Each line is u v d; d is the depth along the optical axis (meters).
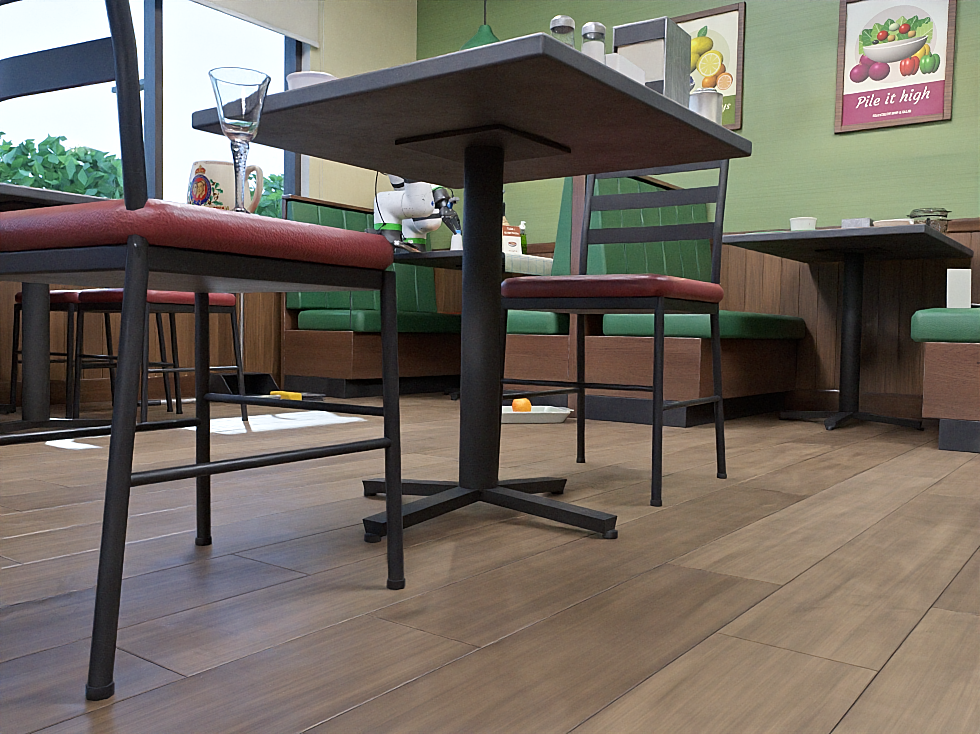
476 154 1.615
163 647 0.953
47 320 2.696
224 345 4.524
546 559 1.348
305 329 4.622
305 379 4.609
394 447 1.167
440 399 4.493
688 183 4.525
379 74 1.290
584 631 1.026
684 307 1.914
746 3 4.325
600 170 1.890
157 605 1.095
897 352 3.939
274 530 1.510
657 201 2.224
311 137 1.618
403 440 2.780
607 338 3.514
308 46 4.926
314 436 2.845
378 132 1.566
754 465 2.380
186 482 1.963
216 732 0.756
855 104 4.024
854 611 1.124
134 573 1.235
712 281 2.103
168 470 0.882
